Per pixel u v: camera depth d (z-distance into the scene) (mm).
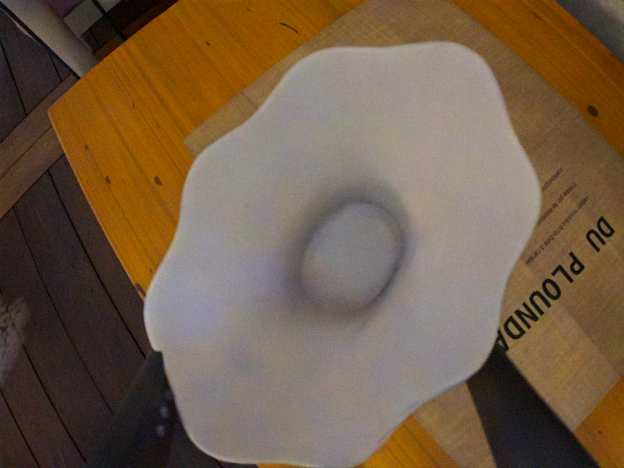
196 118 292
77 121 305
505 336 236
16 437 817
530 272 242
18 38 1096
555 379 227
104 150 296
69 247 902
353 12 294
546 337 233
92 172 293
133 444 92
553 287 238
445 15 286
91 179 291
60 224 919
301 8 304
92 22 623
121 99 304
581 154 254
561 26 280
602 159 251
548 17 283
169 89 300
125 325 850
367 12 292
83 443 800
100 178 291
